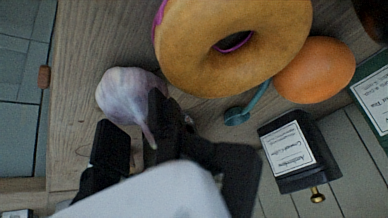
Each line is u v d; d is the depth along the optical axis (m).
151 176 0.079
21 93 0.547
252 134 0.406
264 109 0.306
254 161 0.085
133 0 0.116
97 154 0.130
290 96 0.183
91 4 0.111
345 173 0.374
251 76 0.148
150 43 0.147
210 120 0.295
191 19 0.095
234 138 0.401
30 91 0.564
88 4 0.111
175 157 0.099
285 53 0.130
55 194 0.495
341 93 0.323
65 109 0.192
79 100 0.186
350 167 0.368
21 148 0.484
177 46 0.106
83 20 0.119
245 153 0.090
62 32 0.122
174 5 0.099
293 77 0.167
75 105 0.191
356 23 0.176
